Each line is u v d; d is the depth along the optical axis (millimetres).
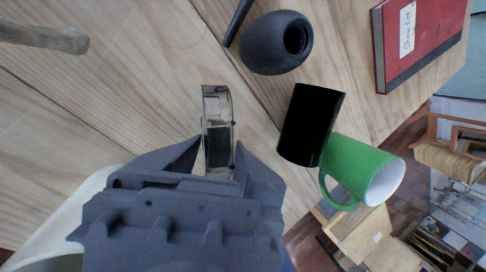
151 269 55
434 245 2804
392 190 219
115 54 140
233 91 190
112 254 53
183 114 177
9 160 137
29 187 149
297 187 292
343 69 240
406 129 1861
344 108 269
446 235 3085
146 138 172
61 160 151
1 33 66
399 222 2845
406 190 2473
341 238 1048
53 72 130
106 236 52
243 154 116
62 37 92
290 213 310
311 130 177
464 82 1487
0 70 120
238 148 135
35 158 143
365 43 239
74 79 136
